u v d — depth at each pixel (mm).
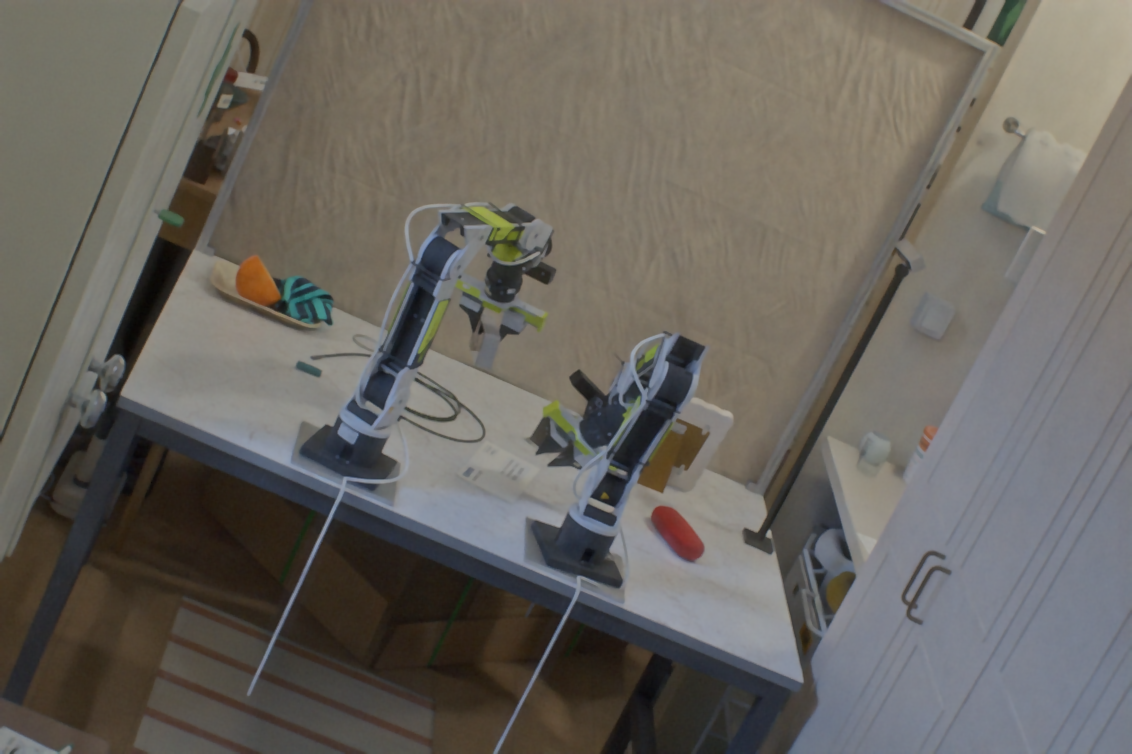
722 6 4471
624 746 4941
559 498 4267
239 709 4545
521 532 4041
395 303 4665
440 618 5044
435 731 4836
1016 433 3650
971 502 3718
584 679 5387
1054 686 3085
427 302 3895
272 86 4488
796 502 4882
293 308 4502
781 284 4658
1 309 1627
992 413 3802
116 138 1587
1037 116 4610
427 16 4471
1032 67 4577
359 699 4804
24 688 3995
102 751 2667
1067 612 3150
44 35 1562
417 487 4015
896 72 4516
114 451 3850
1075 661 3054
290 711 4629
